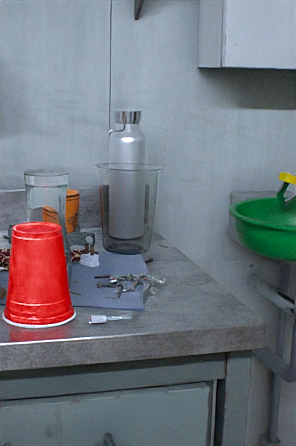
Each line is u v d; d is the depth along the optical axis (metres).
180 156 1.451
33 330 0.850
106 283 1.041
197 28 1.402
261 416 1.641
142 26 1.372
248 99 1.462
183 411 0.903
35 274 0.852
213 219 1.500
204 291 1.015
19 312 0.862
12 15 1.304
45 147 1.375
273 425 1.610
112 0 1.346
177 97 1.422
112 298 0.973
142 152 1.275
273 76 1.466
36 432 0.856
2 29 1.305
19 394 0.852
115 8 1.351
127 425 0.886
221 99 1.447
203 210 1.489
